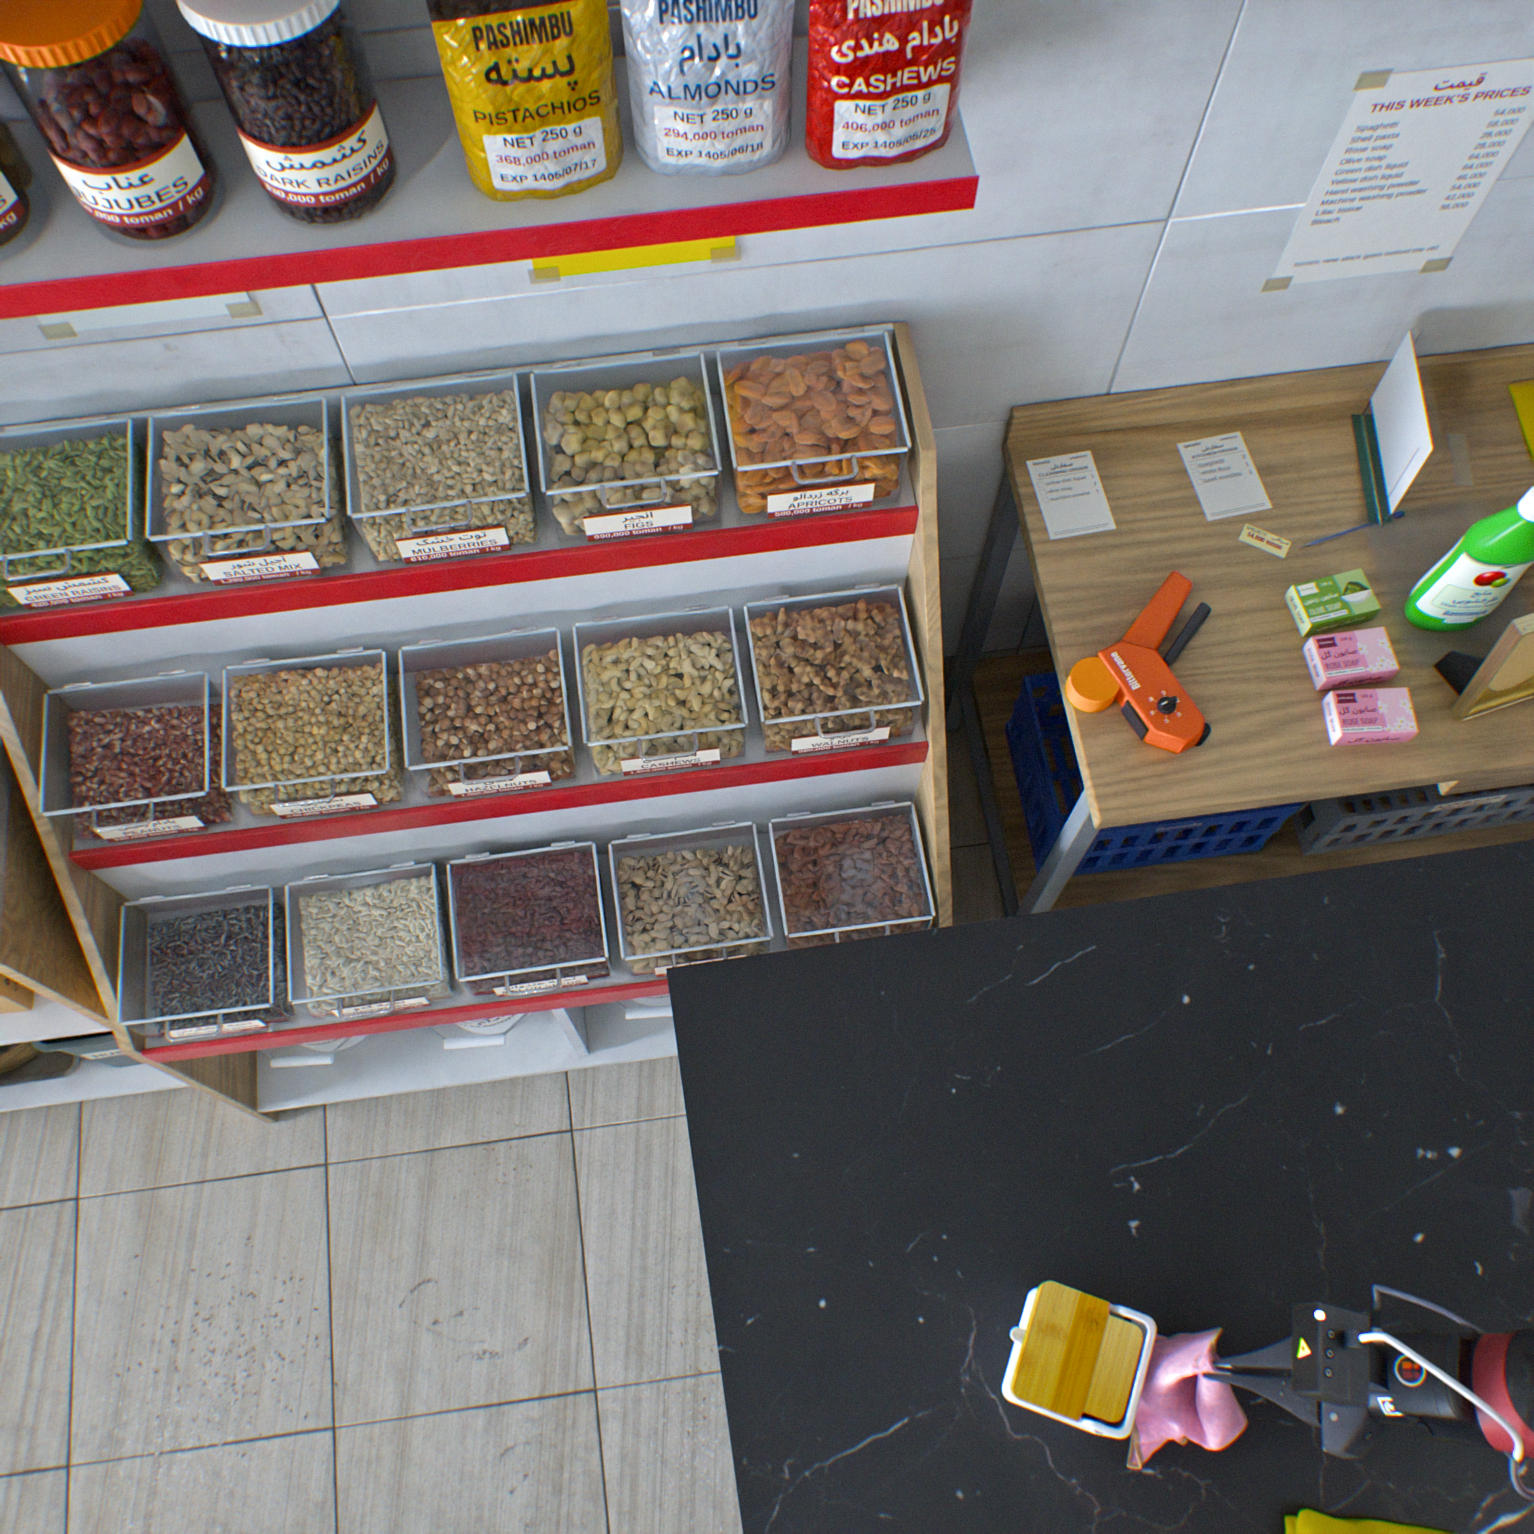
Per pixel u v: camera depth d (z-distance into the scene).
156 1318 2.302
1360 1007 1.546
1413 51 1.404
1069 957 1.571
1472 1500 1.367
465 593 1.687
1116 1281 1.445
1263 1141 1.495
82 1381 2.268
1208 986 1.557
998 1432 1.394
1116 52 1.356
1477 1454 1.382
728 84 1.142
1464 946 1.570
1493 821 2.323
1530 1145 1.490
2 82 1.227
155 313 1.494
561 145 1.168
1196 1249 1.455
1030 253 1.594
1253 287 1.698
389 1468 2.216
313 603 1.656
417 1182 2.377
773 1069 1.528
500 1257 2.331
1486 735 1.732
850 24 1.106
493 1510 2.193
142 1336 2.292
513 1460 2.218
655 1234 2.342
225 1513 2.195
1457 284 1.745
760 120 1.177
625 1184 2.372
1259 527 1.844
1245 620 1.794
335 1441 2.234
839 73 1.136
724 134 1.179
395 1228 2.350
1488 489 1.862
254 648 1.738
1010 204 1.520
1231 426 1.902
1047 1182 1.482
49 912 1.808
